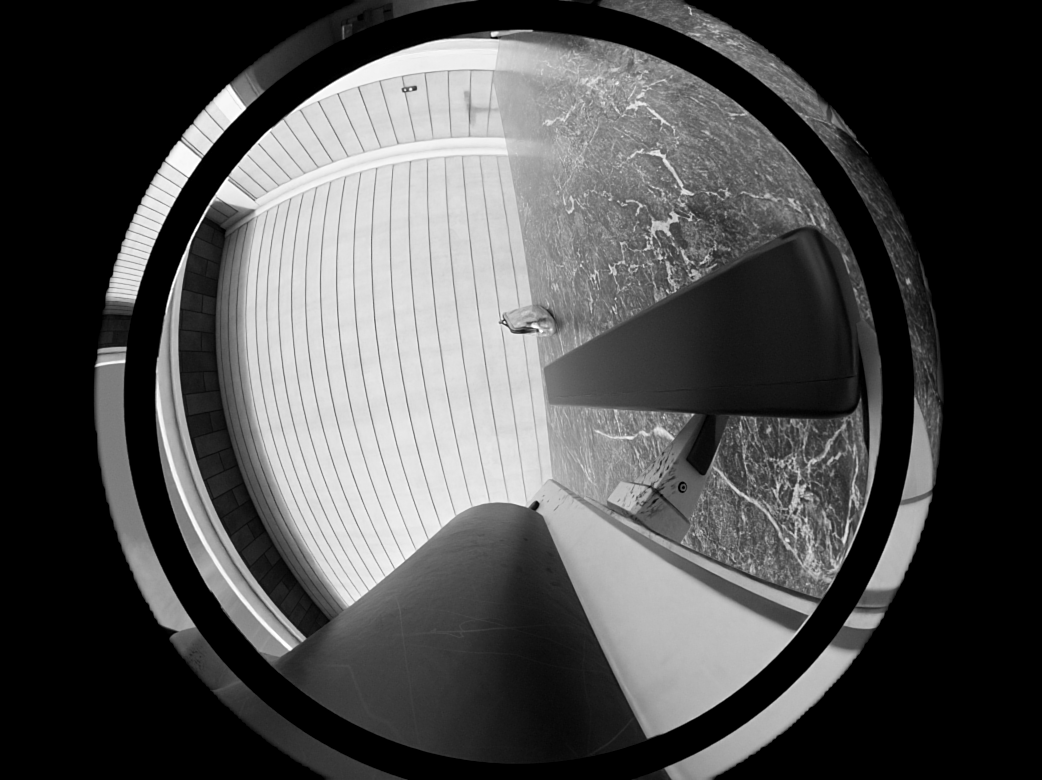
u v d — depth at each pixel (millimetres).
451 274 986
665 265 113
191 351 468
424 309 984
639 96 60
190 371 468
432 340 1011
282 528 901
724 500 93
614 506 62
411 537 1104
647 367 58
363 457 997
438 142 784
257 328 764
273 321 789
